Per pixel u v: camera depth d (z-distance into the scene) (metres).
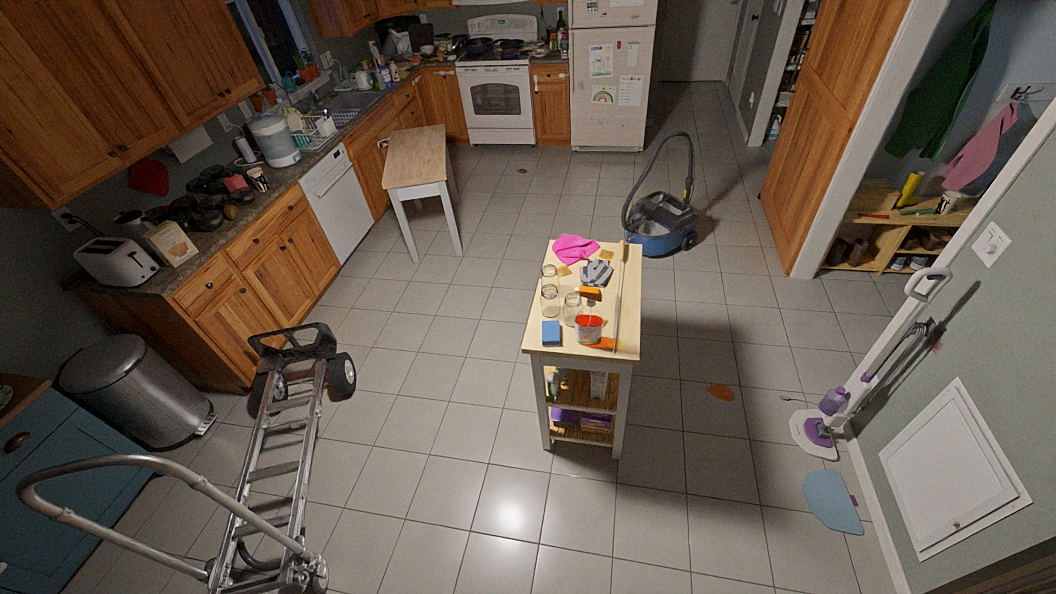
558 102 4.468
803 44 4.083
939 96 2.419
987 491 1.384
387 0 4.173
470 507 2.142
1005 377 1.366
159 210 2.501
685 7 5.410
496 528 2.063
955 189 2.759
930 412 1.654
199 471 2.391
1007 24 2.247
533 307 1.833
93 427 2.012
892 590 1.776
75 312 2.270
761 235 3.476
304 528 1.955
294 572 1.828
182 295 2.181
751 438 2.282
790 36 3.819
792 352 2.650
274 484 2.305
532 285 3.264
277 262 2.778
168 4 2.299
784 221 3.232
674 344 2.763
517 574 1.921
